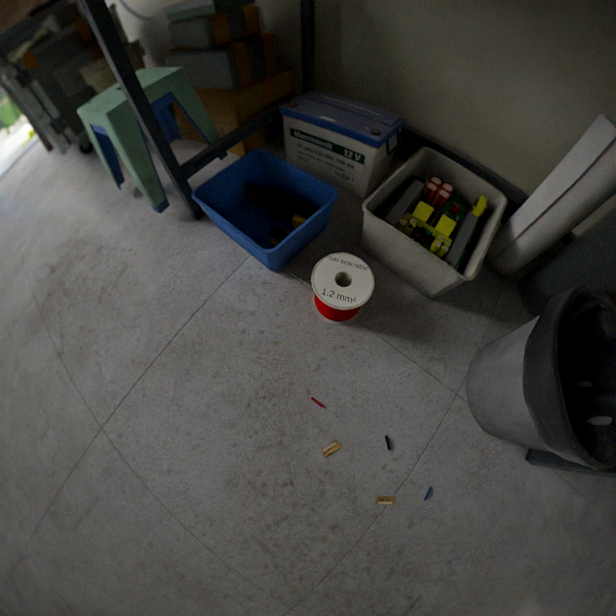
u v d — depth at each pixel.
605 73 0.157
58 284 0.595
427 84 0.468
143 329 0.537
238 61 0.471
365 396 0.479
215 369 0.503
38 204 0.763
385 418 0.462
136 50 0.515
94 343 0.526
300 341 0.521
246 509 0.404
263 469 0.433
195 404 0.477
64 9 0.327
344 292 0.448
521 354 0.313
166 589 0.325
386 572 0.347
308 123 0.539
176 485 0.417
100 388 0.486
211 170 0.725
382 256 0.545
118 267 0.603
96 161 0.824
